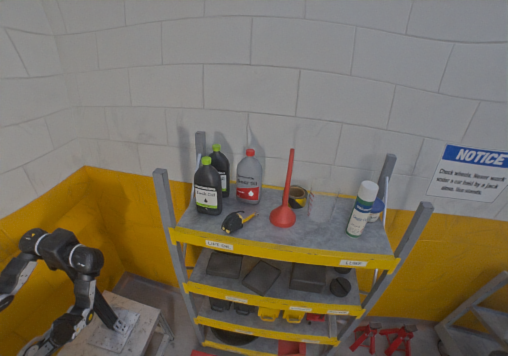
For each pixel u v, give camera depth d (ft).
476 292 3.820
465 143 2.781
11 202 2.877
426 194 3.286
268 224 2.911
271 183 3.732
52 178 3.556
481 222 3.314
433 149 2.939
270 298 3.168
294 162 3.490
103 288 5.094
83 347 3.246
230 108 3.279
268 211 3.138
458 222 3.404
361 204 2.475
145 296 5.793
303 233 2.781
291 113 3.155
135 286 6.034
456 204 3.254
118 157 4.090
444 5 2.127
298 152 3.403
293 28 2.621
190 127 3.530
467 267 3.844
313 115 3.109
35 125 3.104
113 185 4.473
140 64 3.171
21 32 2.755
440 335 4.437
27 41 2.825
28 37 2.830
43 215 3.402
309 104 3.049
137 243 5.252
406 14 2.242
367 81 2.744
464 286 4.108
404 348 4.604
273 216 2.918
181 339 4.823
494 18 2.112
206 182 2.774
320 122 3.135
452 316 4.232
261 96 3.120
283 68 2.890
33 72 2.949
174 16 2.761
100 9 2.824
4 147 2.726
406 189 3.328
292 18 2.561
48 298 3.550
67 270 2.386
